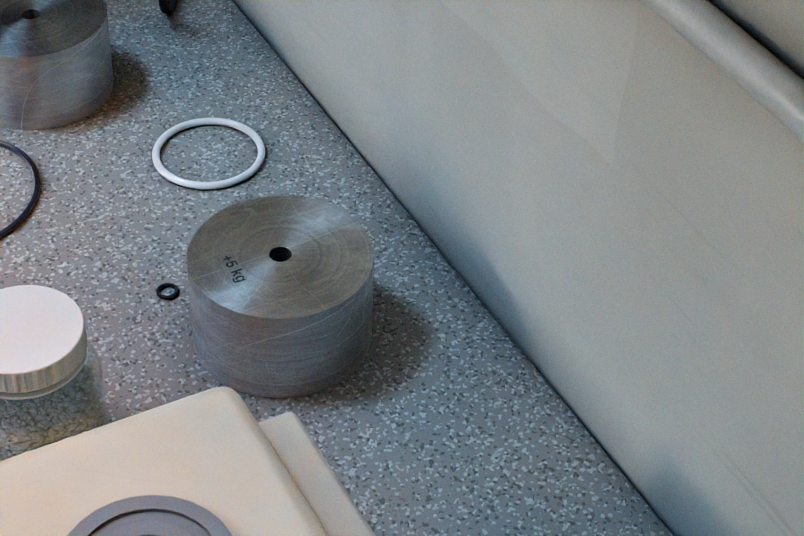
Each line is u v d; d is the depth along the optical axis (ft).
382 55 3.521
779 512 2.634
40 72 3.714
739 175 2.456
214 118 3.840
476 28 3.088
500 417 3.171
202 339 3.199
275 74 4.012
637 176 2.724
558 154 2.948
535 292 3.200
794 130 2.182
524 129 3.037
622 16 2.616
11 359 2.740
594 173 2.851
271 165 3.741
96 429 2.509
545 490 3.035
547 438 3.133
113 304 3.380
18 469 2.436
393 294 3.426
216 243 3.205
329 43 3.772
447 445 3.113
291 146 3.796
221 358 3.173
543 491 3.033
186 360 3.264
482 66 3.113
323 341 3.122
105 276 3.444
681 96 2.533
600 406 3.095
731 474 2.736
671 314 2.759
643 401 2.938
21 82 3.726
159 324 3.339
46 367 2.733
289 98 3.938
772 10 2.261
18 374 2.721
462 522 2.973
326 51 3.804
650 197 2.707
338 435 3.125
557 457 3.097
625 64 2.652
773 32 2.274
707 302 2.645
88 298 3.392
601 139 2.794
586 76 2.776
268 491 2.419
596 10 2.682
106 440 2.485
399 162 3.613
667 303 2.760
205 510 2.375
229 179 3.670
